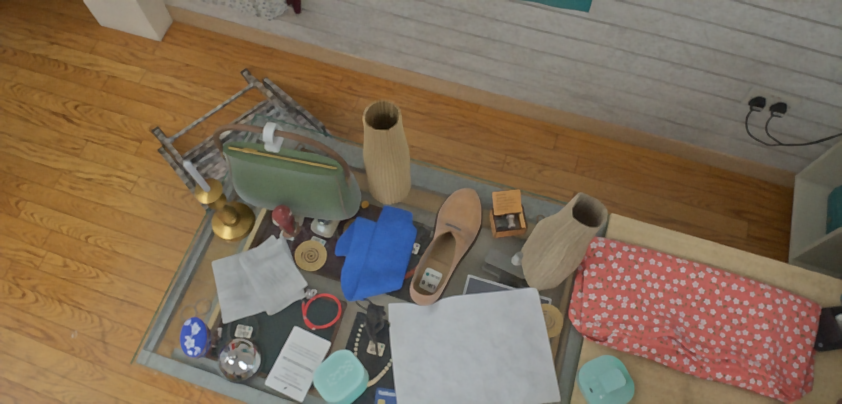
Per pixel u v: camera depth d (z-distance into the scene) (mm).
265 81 2307
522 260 1165
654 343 1067
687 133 2153
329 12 2189
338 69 2479
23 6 2642
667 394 1075
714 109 1992
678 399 1071
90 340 2045
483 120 2371
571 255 976
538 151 2311
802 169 2118
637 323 1080
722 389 1077
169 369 1113
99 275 2137
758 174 2222
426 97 2418
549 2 1741
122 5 2380
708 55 1786
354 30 2236
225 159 1136
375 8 2084
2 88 2467
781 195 2222
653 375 1089
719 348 1070
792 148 2035
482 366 1094
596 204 920
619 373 1043
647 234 1197
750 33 1666
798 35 1608
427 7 1993
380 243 1183
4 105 2433
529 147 2319
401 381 1089
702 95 1950
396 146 1042
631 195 2231
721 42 1725
